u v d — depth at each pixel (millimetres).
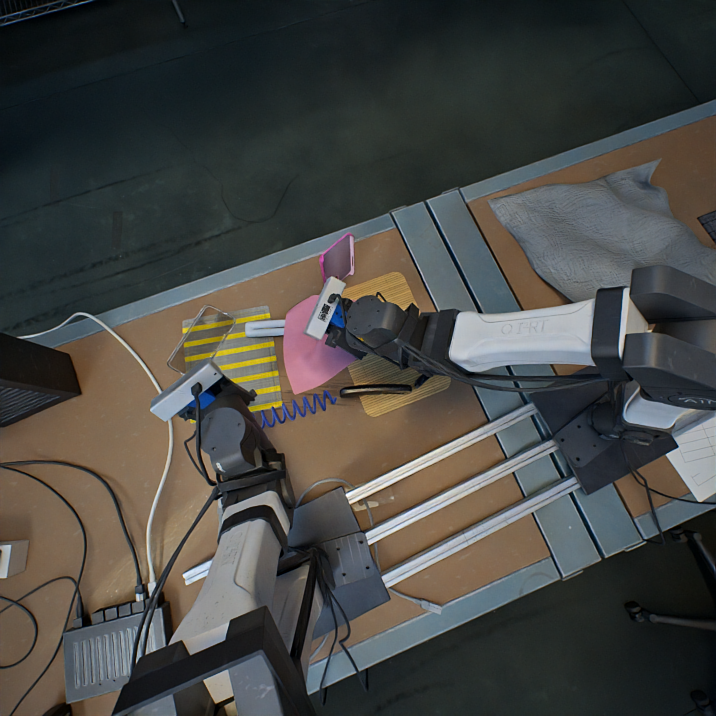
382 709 1322
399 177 1844
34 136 1902
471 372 463
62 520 642
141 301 738
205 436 411
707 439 673
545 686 1338
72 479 658
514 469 641
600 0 2122
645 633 1377
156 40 2053
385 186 1831
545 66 2009
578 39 2054
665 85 1979
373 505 647
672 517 644
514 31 2068
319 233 1770
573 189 777
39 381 603
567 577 621
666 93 1966
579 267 739
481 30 2069
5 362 555
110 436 675
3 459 666
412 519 622
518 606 1398
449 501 629
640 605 1399
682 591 1410
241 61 2017
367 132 1907
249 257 1740
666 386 302
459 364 444
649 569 1428
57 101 1954
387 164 1862
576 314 334
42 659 593
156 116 1931
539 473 661
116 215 1793
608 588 1413
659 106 1946
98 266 1730
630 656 1360
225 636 249
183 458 666
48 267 1728
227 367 701
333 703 1326
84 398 692
